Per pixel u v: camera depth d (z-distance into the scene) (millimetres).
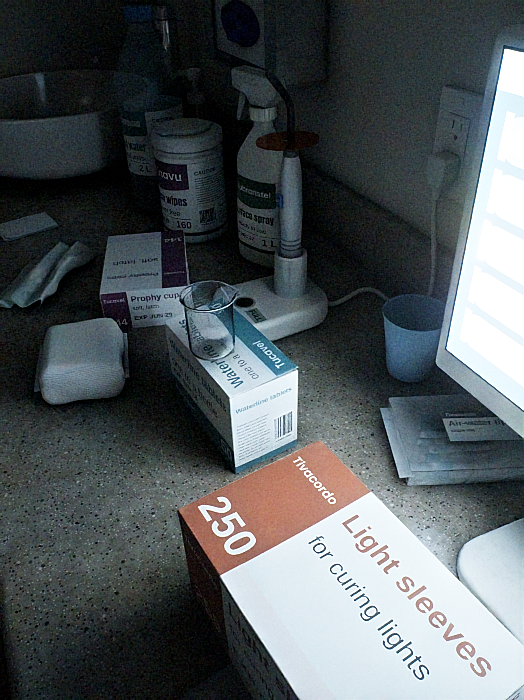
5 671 1320
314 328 753
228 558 375
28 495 553
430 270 736
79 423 628
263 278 793
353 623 340
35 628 450
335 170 908
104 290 736
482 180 424
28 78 1328
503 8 562
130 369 698
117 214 1049
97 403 652
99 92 1360
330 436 601
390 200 805
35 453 595
